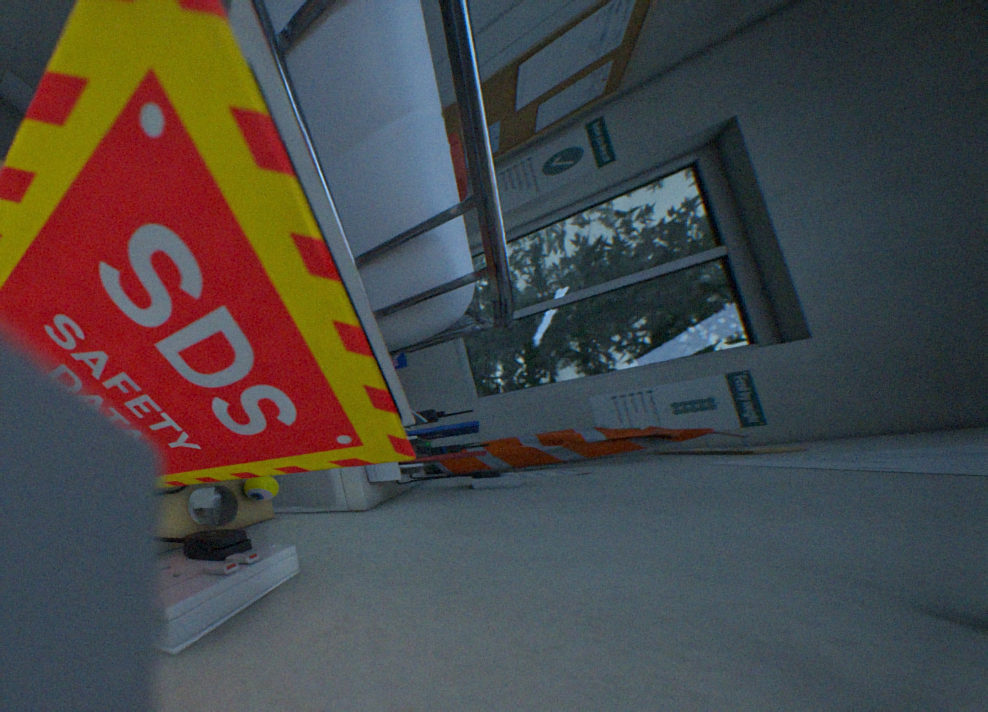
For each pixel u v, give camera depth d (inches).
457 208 21.43
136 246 5.59
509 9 41.02
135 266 5.90
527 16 41.64
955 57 38.23
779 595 6.08
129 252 5.72
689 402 51.58
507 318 24.44
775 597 6.03
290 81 20.71
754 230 48.94
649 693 4.10
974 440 26.42
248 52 4.57
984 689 3.65
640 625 5.60
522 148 61.38
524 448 46.80
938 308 39.69
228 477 11.07
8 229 6.11
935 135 39.17
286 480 27.33
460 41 17.04
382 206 23.50
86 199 5.23
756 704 3.77
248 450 9.42
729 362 49.10
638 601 6.42
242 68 3.61
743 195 49.25
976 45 37.51
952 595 5.49
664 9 43.50
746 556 8.05
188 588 7.38
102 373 8.69
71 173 4.99
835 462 22.17
